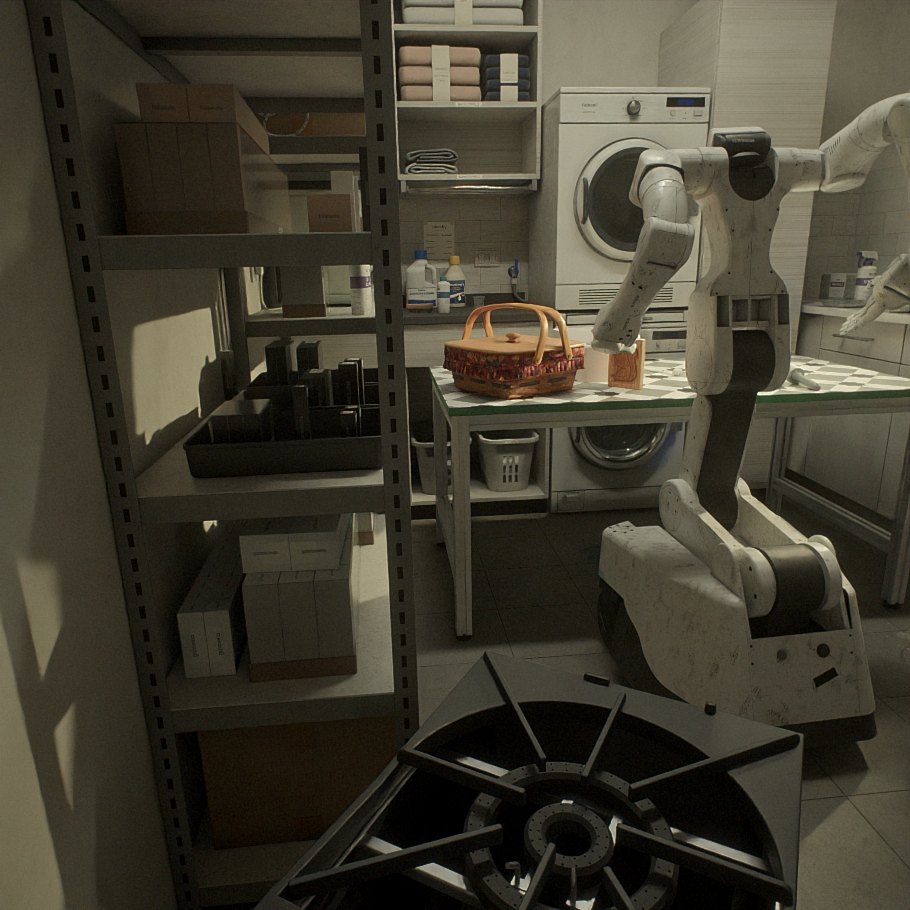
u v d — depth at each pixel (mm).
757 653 1482
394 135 859
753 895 809
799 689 1492
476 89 2844
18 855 693
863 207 3392
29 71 789
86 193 842
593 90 2592
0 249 712
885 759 1543
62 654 803
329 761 1196
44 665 761
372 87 842
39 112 808
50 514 790
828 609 1538
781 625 1538
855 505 2818
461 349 1997
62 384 834
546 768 862
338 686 1100
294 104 1601
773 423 3036
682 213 1374
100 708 897
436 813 985
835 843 1326
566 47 3097
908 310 2444
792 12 2585
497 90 2846
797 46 2620
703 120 2659
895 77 3155
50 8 786
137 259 871
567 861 728
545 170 2868
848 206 3416
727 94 2641
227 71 1374
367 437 1034
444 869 757
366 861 690
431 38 2828
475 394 2028
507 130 3151
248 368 1758
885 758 1546
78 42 925
